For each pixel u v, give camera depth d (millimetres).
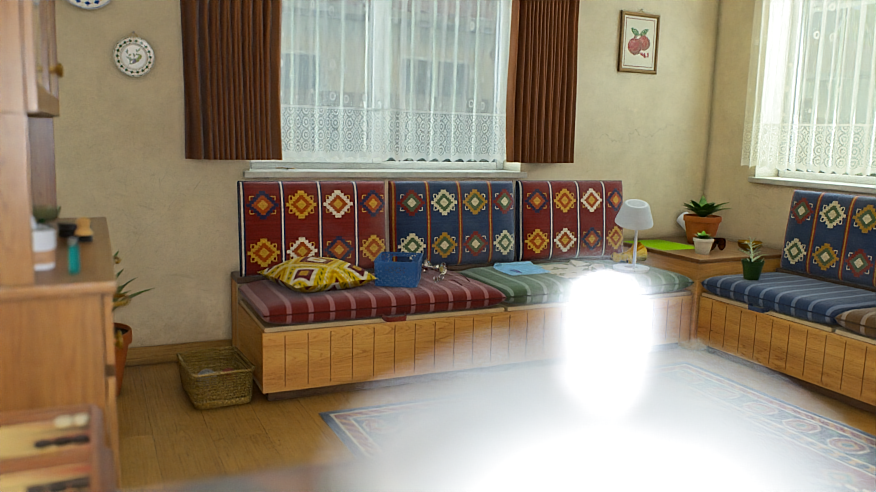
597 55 4251
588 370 147
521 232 4021
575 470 123
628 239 4505
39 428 1295
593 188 4185
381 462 142
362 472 142
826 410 3078
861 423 2941
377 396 3104
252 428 2733
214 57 3251
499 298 3356
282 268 3197
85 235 1985
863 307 3253
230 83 3299
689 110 4607
